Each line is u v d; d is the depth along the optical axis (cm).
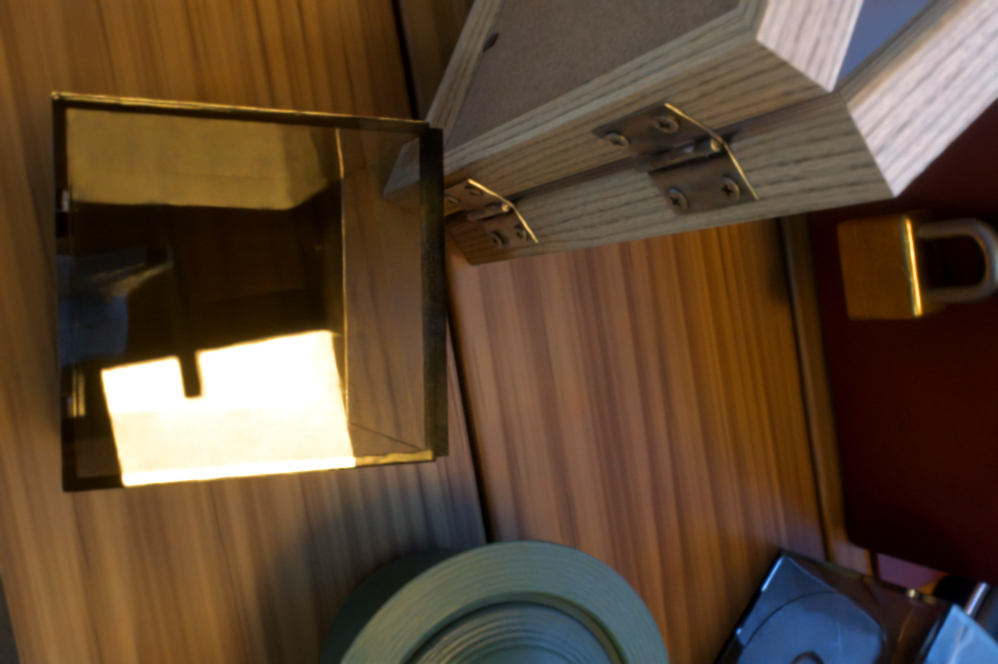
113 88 24.7
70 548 24.4
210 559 25.9
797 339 34.8
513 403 29.7
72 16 24.3
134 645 25.1
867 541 34.8
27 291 23.9
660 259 32.0
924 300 28.2
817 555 35.1
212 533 25.9
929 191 29.4
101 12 24.6
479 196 23.9
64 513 24.3
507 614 22.7
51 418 24.2
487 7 28.3
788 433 34.4
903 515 32.9
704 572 32.9
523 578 22.9
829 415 35.3
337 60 27.2
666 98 15.2
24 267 23.9
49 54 24.1
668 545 32.3
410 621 21.7
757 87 13.8
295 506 26.9
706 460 32.9
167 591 25.4
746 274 33.5
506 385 29.6
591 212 21.0
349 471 27.5
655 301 31.9
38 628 24.1
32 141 23.9
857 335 33.3
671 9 17.3
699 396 32.7
